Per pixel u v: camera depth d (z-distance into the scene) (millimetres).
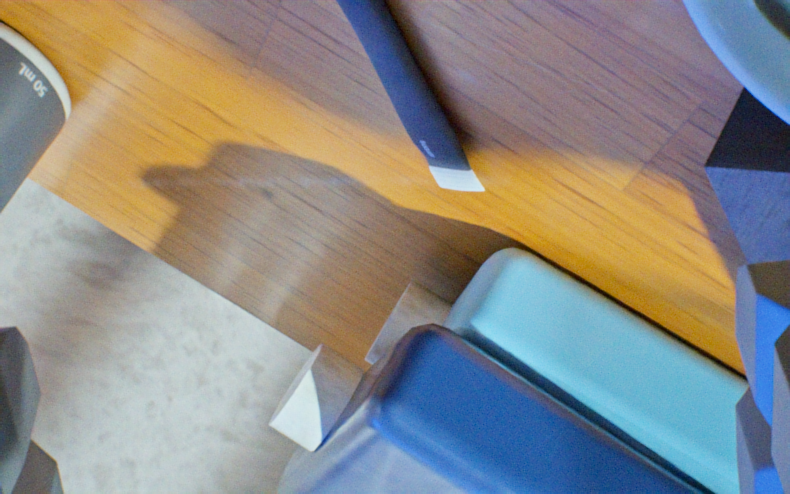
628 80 378
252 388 573
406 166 446
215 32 438
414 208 460
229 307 572
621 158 401
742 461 101
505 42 388
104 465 538
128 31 456
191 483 556
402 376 416
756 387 94
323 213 483
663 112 381
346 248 493
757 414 99
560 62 384
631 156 399
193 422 561
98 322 554
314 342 549
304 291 525
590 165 409
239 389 571
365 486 442
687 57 363
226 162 486
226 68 448
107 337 551
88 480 534
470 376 420
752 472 97
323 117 445
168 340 556
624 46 370
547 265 446
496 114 410
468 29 390
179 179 506
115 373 545
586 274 446
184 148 491
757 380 94
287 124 456
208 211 513
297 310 537
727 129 349
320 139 454
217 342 568
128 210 537
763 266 93
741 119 350
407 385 415
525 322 436
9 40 478
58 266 570
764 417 98
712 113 374
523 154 418
